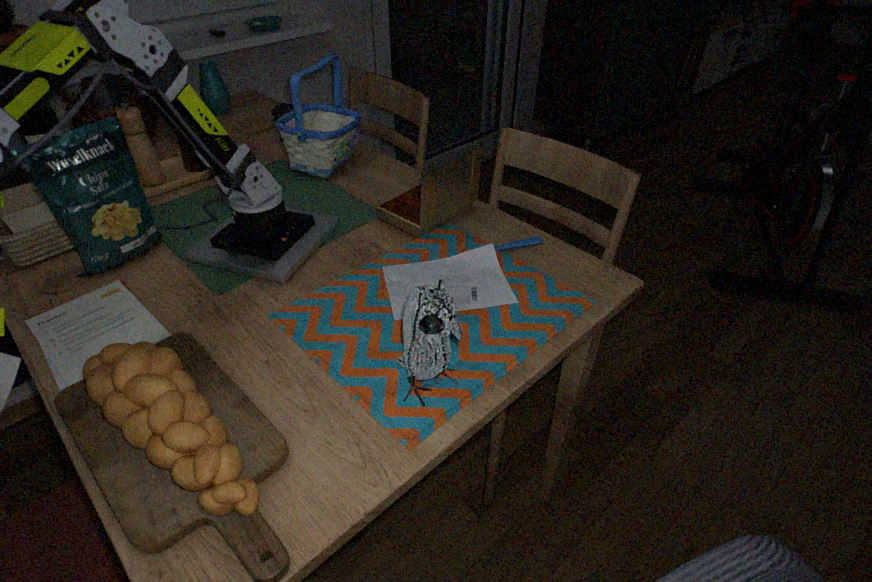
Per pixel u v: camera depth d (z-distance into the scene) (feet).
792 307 6.608
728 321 6.408
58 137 2.756
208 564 1.838
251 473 2.044
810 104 12.091
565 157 4.184
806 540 4.346
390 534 4.384
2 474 4.811
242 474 2.041
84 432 2.190
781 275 6.789
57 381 2.475
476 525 4.444
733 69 12.843
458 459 4.932
